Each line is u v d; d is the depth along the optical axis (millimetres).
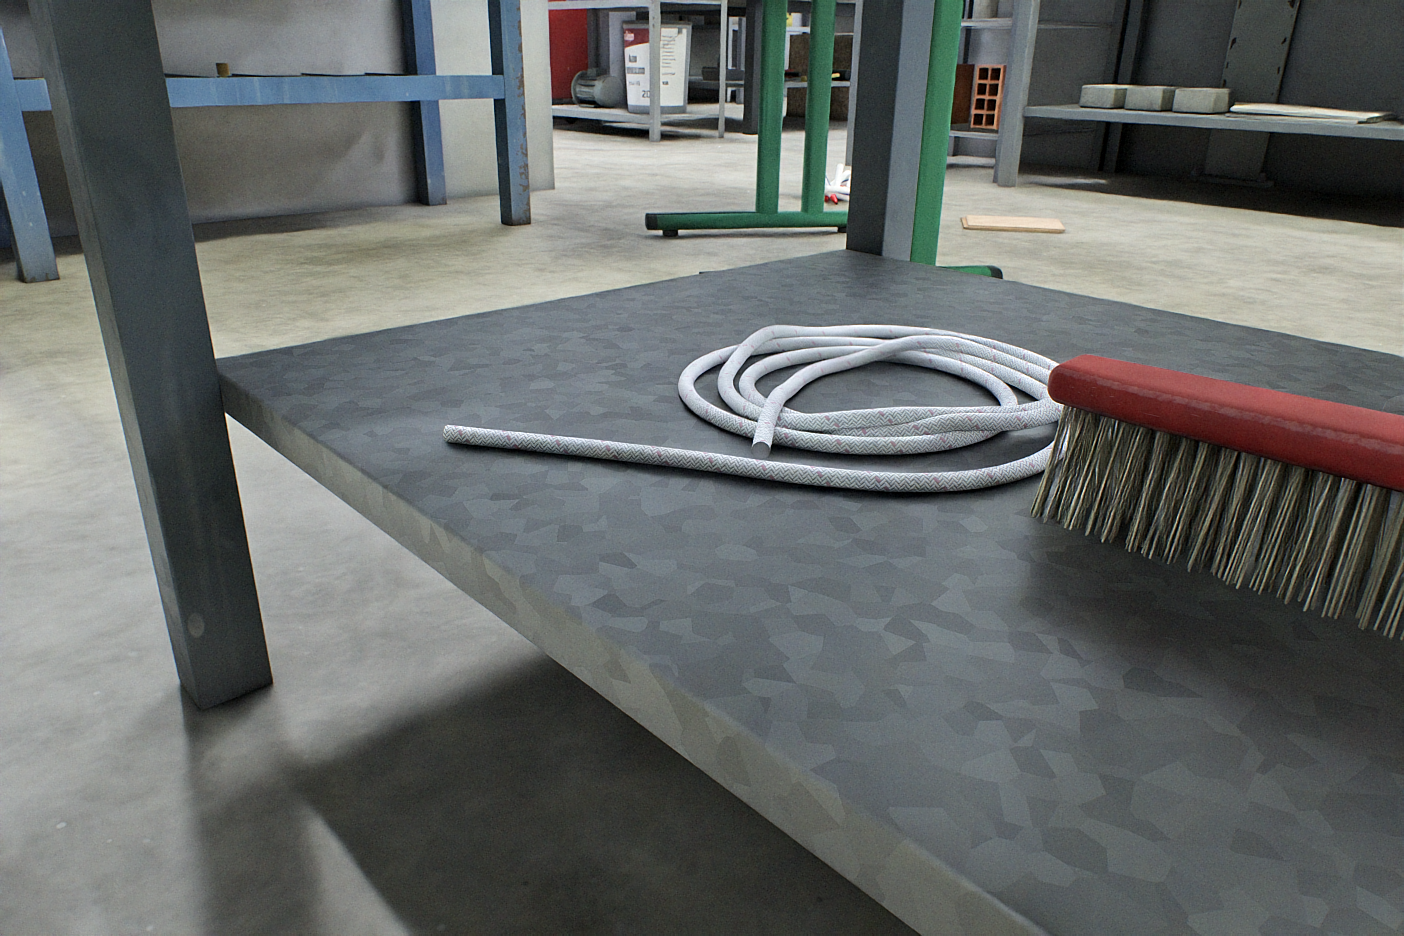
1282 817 243
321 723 591
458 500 406
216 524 571
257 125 2223
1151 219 2424
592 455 446
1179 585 349
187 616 576
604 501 407
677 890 477
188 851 496
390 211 2388
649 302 724
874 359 580
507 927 456
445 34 2446
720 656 305
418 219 2284
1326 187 2953
